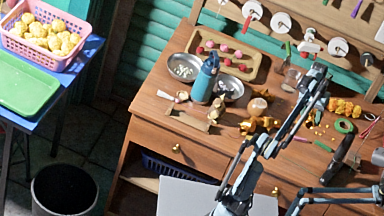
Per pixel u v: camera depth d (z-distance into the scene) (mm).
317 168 2886
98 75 3724
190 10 3427
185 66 3060
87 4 3161
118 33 3591
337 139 3021
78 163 3586
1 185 2996
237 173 2905
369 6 2945
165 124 2838
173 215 2723
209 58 2856
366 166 2962
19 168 3478
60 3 3214
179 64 3056
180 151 2925
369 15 2970
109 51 3679
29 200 3375
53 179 3095
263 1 3064
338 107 3098
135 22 3556
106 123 3805
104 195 3503
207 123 2894
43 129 3666
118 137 3757
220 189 2505
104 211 3339
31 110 2721
